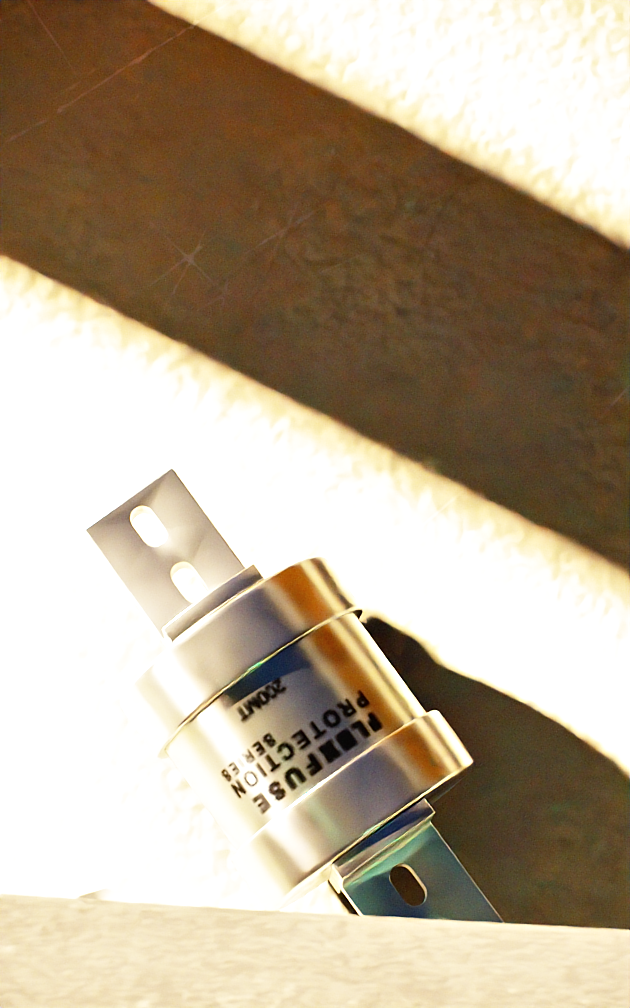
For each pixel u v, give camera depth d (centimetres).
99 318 29.5
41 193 29.8
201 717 26.2
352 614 27.1
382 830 25.8
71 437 29.3
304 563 26.7
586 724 28.9
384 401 29.4
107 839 28.5
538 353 29.6
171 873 28.5
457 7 30.3
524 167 30.0
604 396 29.5
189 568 27.7
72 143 29.9
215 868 28.5
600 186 30.0
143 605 27.3
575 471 29.3
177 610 27.3
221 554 27.4
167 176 29.8
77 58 30.1
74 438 29.3
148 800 28.6
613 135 30.1
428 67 30.2
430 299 29.7
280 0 30.3
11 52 30.1
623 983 6.3
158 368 29.4
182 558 27.4
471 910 26.8
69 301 29.6
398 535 29.2
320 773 25.9
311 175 29.9
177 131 30.0
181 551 27.4
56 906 6.7
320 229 29.8
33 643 28.9
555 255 29.8
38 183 29.8
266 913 6.8
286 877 26.1
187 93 30.0
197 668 26.0
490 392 29.5
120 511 27.5
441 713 28.8
